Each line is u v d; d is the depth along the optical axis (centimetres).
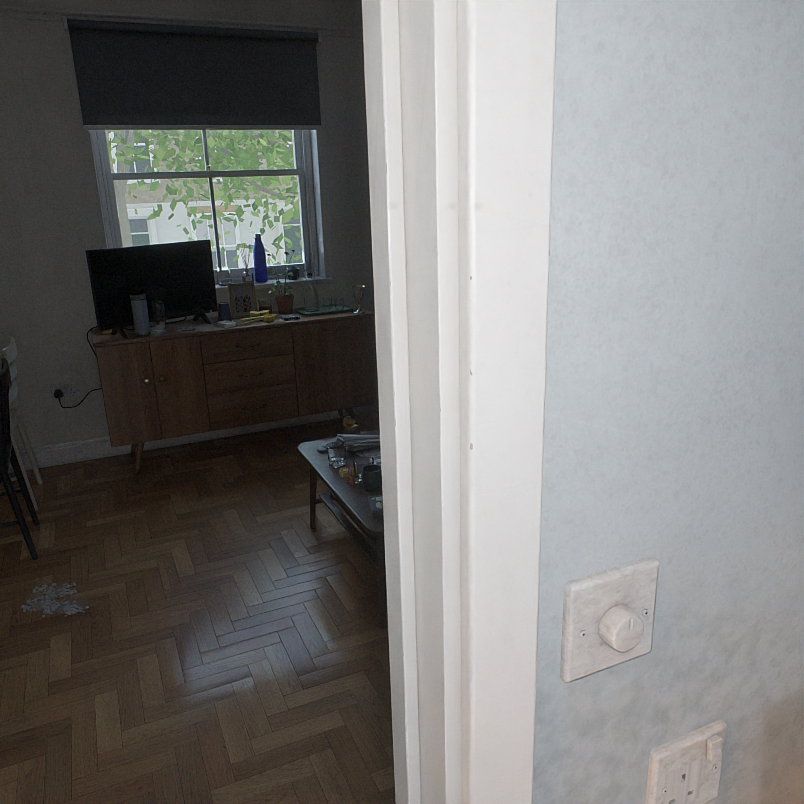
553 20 38.5
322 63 432.9
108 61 385.2
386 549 53.3
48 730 219.5
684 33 44.2
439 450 44.9
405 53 41.1
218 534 338.6
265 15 412.8
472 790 51.7
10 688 238.4
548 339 46.0
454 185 40.4
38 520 353.7
